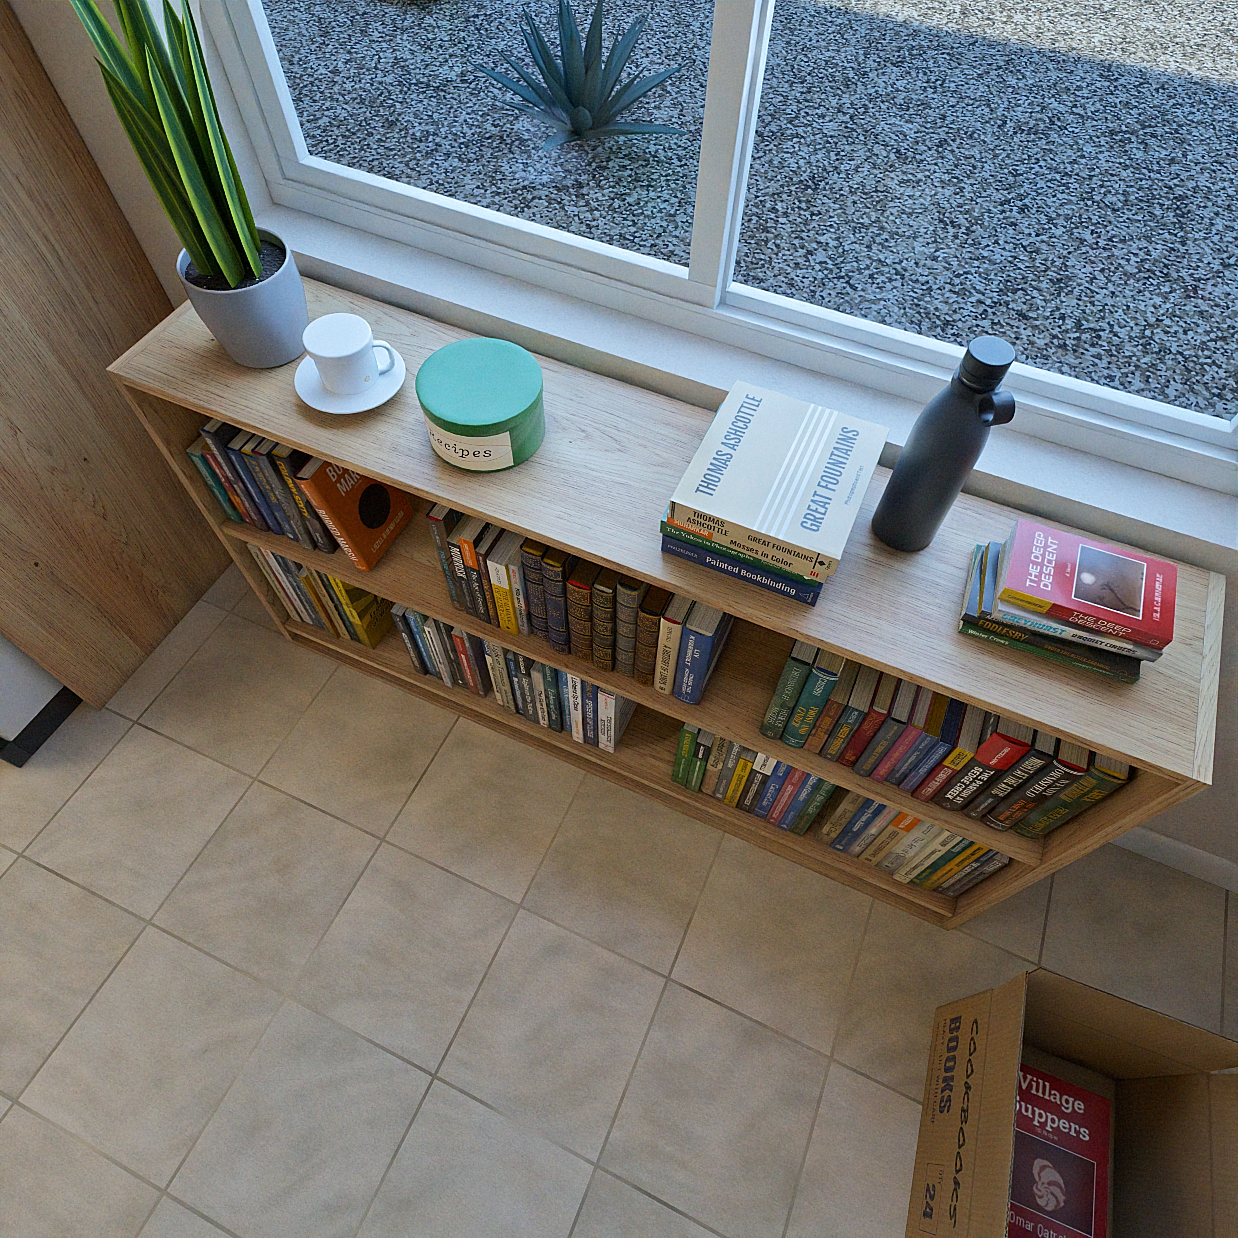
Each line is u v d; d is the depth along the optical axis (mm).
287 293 1104
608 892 1546
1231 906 1557
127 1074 1378
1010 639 942
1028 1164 1244
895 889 1481
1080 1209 1217
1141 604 880
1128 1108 1340
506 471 1082
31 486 1403
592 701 1444
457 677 1648
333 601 1606
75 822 1601
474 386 1038
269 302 1088
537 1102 1364
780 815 1488
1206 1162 1138
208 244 1061
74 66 1171
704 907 1534
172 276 1463
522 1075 1385
